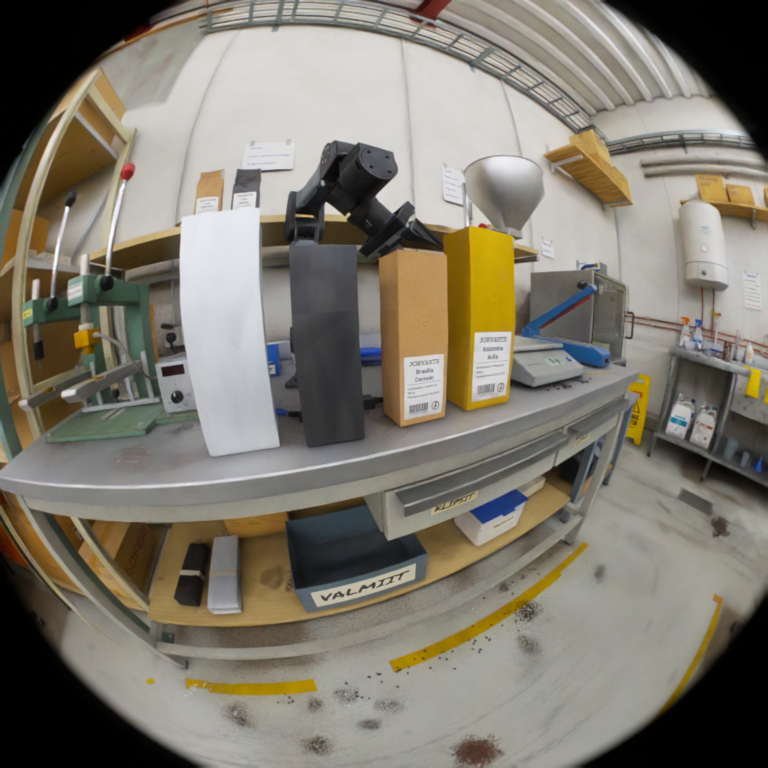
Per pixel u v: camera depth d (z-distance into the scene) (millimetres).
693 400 1178
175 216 636
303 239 525
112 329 637
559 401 441
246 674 367
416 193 988
